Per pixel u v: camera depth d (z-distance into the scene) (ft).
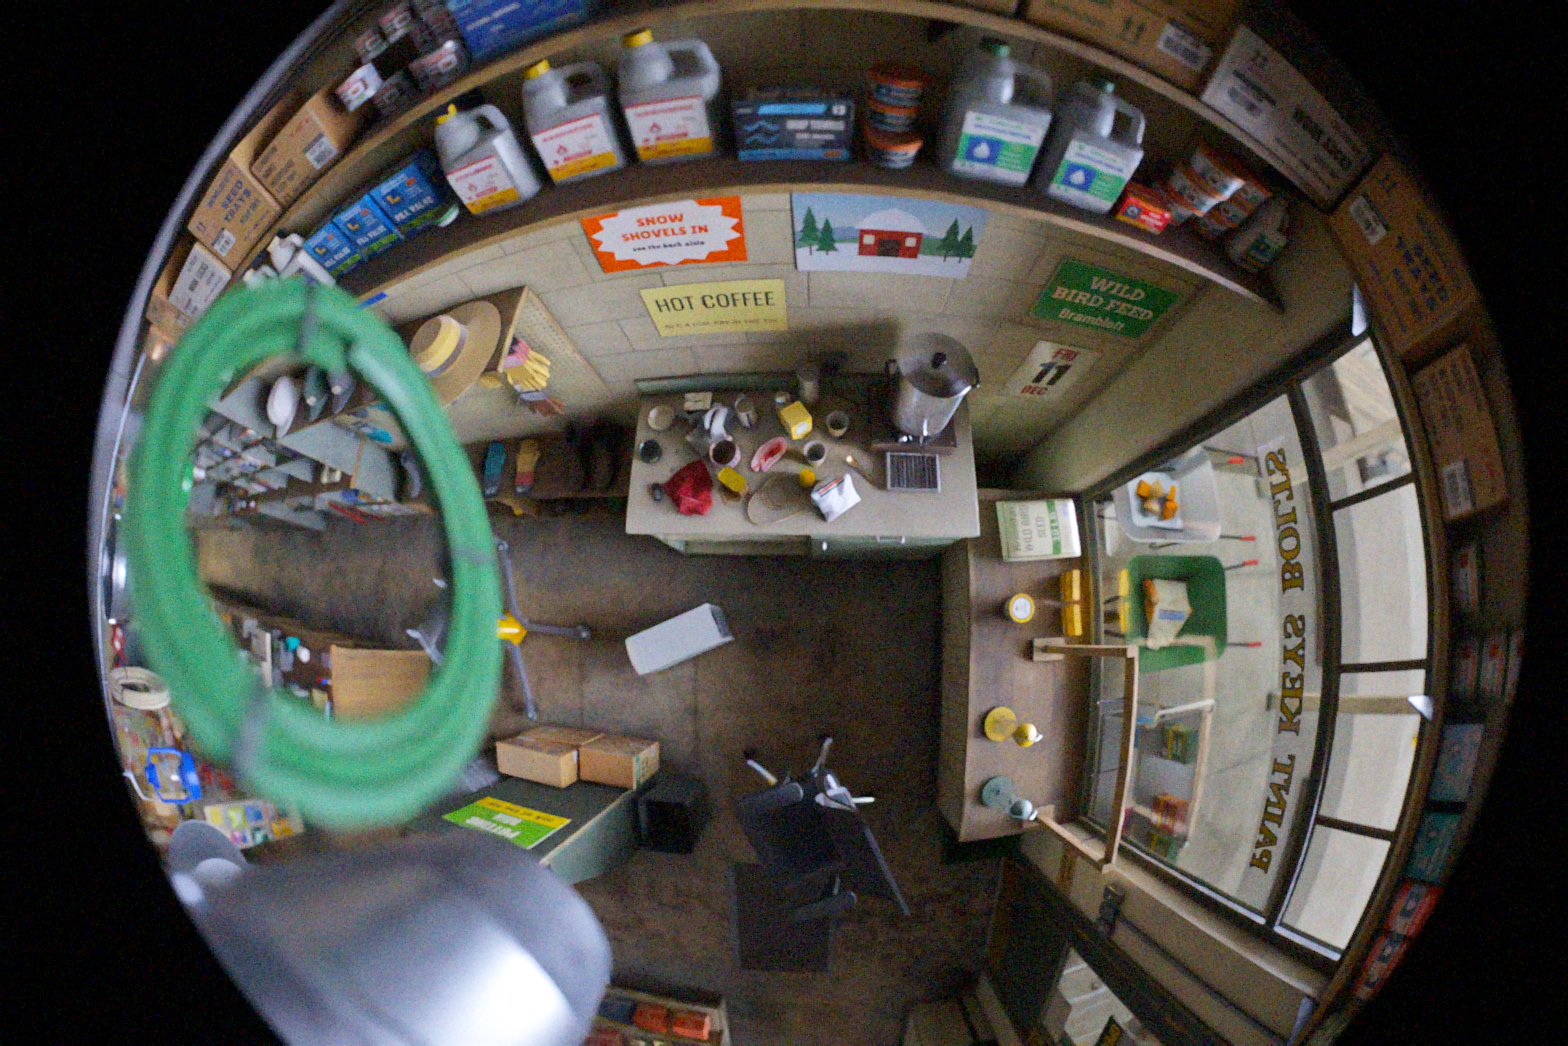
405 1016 0.228
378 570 8.706
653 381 5.698
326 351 0.595
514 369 4.381
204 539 9.094
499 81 1.359
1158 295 3.350
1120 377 4.892
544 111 1.515
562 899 0.928
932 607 8.502
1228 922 2.112
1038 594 6.553
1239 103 0.669
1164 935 2.738
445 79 0.858
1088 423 5.834
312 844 7.046
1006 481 8.888
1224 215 1.742
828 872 5.945
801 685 8.296
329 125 0.606
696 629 7.306
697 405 5.719
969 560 6.649
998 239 3.196
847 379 5.748
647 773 7.369
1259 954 1.386
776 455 5.859
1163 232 2.055
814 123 1.818
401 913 0.453
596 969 0.844
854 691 8.269
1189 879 3.065
